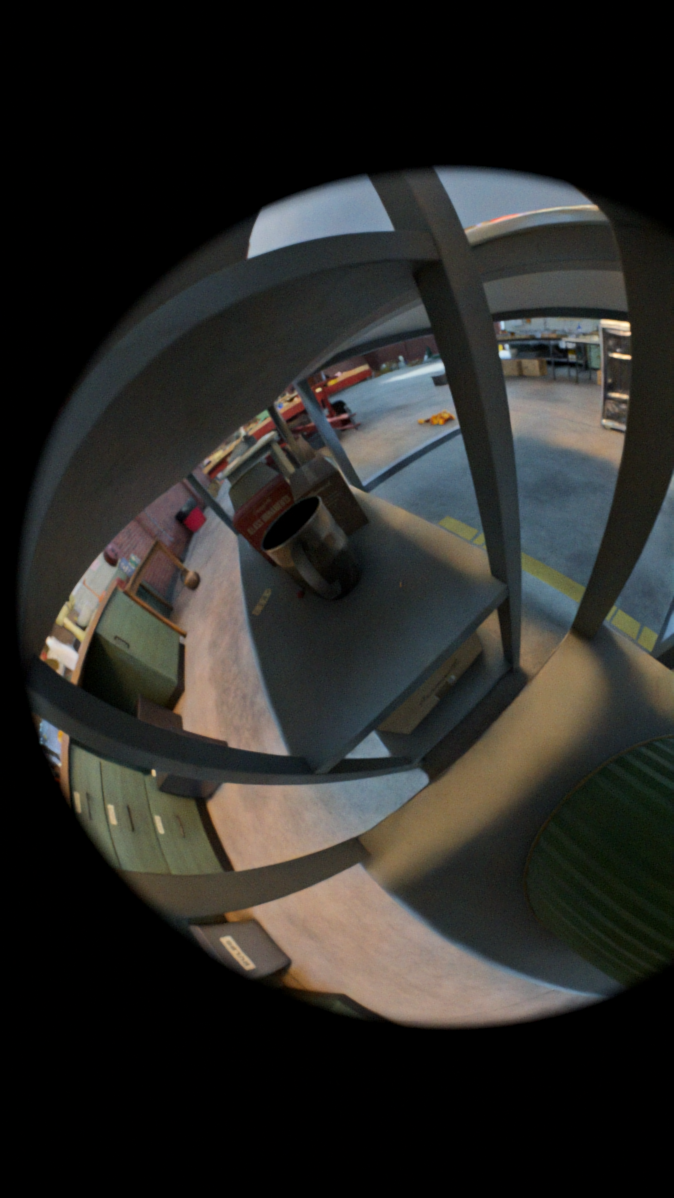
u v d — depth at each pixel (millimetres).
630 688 220
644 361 52
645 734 187
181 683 1033
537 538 964
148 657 777
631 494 115
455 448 1606
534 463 1282
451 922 106
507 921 97
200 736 620
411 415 2513
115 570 983
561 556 889
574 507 1015
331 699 302
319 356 405
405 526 460
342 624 368
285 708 308
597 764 189
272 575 507
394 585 384
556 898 81
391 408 3146
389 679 301
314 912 278
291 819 542
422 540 425
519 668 711
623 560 155
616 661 242
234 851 413
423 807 206
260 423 1716
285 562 297
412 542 429
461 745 627
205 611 1439
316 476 406
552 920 67
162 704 866
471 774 218
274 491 428
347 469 1016
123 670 565
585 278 128
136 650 685
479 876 145
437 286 69
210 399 107
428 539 423
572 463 1216
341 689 307
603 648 255
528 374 3020
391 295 95
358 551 456
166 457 132
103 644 415
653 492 102
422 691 509
